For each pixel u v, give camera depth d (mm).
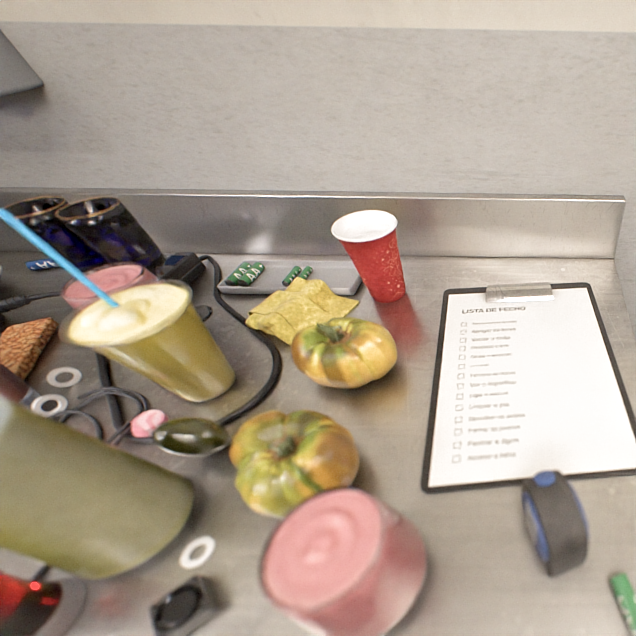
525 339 469
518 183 541
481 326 485
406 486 340
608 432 377
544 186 544
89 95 460
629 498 335
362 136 495
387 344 398
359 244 437
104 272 395
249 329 474
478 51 427
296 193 537
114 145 504
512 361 443
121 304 339
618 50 426
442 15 404
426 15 404
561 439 371
